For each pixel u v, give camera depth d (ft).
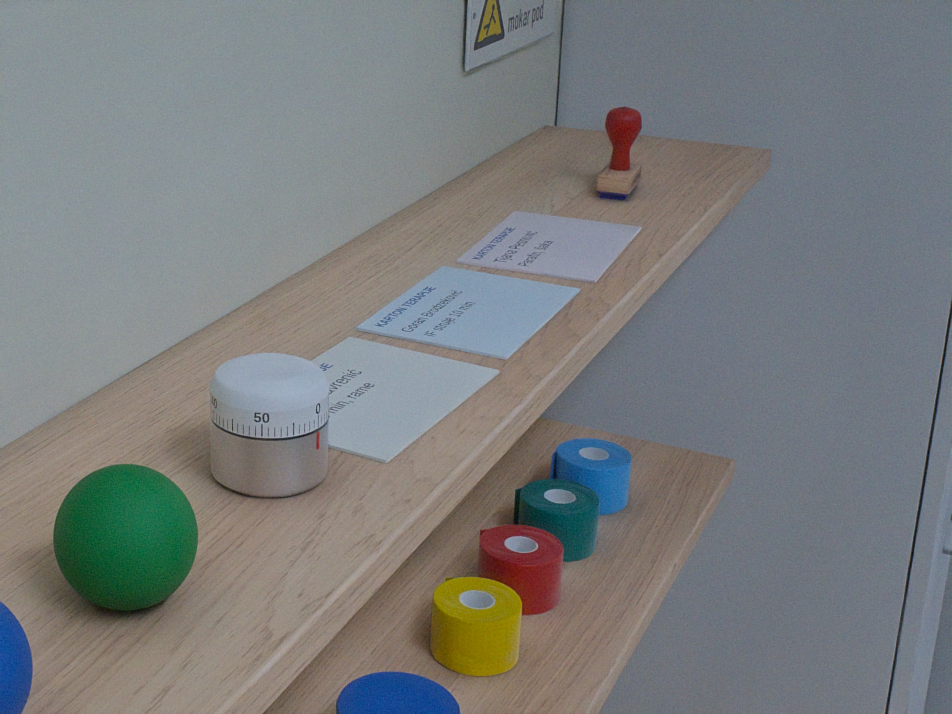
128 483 2.022
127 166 2.824
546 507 4.305
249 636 2.006
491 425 2.653
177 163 2.981
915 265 4.570
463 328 3.112
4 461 2.550
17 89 2.495
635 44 4.869
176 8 2.887
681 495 4.699
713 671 5.327
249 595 2.108
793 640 5.125
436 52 4.077
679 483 4.780
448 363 2.924
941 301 4.556
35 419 2.690
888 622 4.921
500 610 3.770
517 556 4.032
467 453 2.543
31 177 2.567
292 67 3.349
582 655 3.846
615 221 3.874
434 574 4.258
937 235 4.511
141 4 2.779
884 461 4.785
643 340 5.133
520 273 3.477
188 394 2.818
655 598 4.119
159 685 1.899
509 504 4.664
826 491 4.918
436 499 2.403
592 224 3.828
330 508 2.359
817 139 4.631
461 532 4.495
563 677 3.752
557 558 4.019
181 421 2.697
